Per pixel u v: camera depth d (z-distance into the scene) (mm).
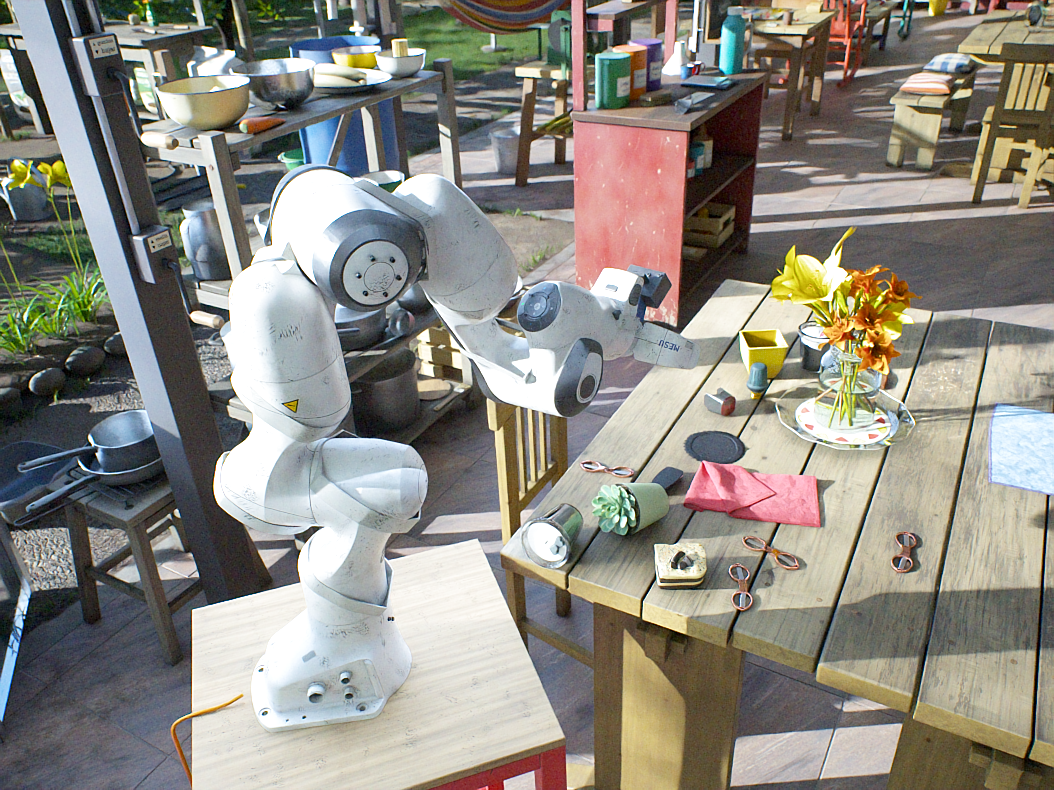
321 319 924
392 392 2950
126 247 1760
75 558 2349
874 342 1547
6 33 6843
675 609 1349
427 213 921
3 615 2372
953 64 5851
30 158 6697
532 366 1163
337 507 1039
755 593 1372
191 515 2142
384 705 1205
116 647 2375
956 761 1349
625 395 3385
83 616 2452
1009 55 4616
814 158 5915
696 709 1589
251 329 897
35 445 3039
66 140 1677
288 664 1172
